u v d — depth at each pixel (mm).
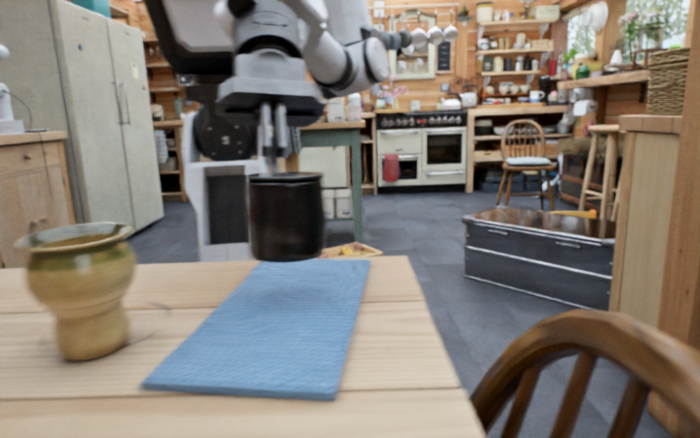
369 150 5742
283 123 514
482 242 2499
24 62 2929
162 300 525
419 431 295
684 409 238
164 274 612
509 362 405
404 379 353
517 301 2270
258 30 542
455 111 5268
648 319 1540
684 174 1237
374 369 368
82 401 341
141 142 3950
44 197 2783
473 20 5401
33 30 2887
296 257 451
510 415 397
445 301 2303
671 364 254
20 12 2865
